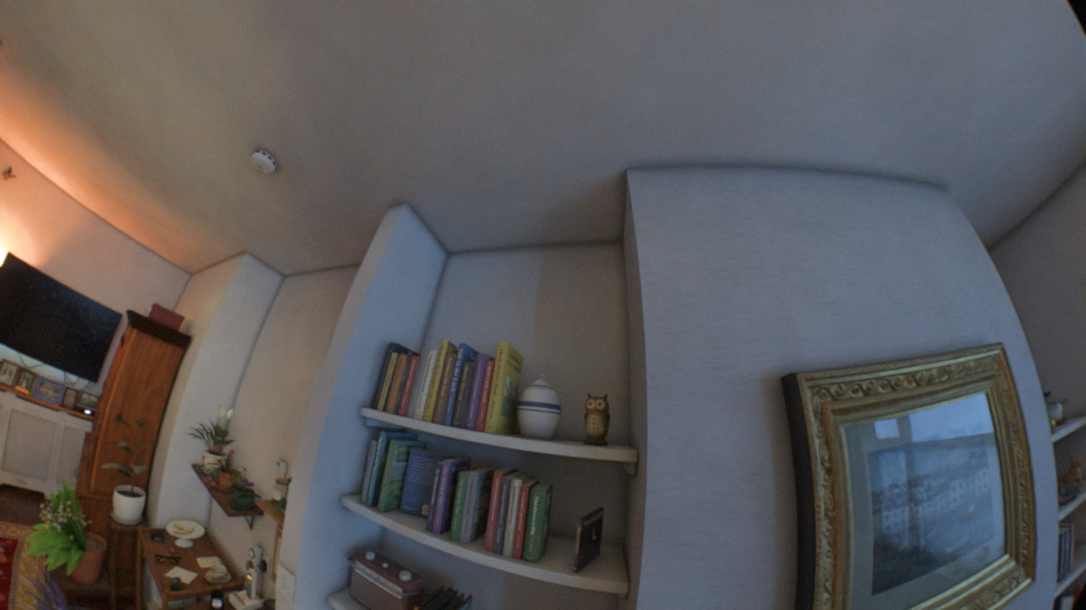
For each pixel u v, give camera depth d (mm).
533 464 791
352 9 393
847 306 415
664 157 697
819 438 322
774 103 470
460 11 421
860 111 384
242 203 1011
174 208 1015
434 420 710
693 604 295
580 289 1023
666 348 506
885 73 278
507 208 982
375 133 714
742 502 348
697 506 369
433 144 750
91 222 928
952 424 217
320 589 502
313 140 724
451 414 709
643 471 456
